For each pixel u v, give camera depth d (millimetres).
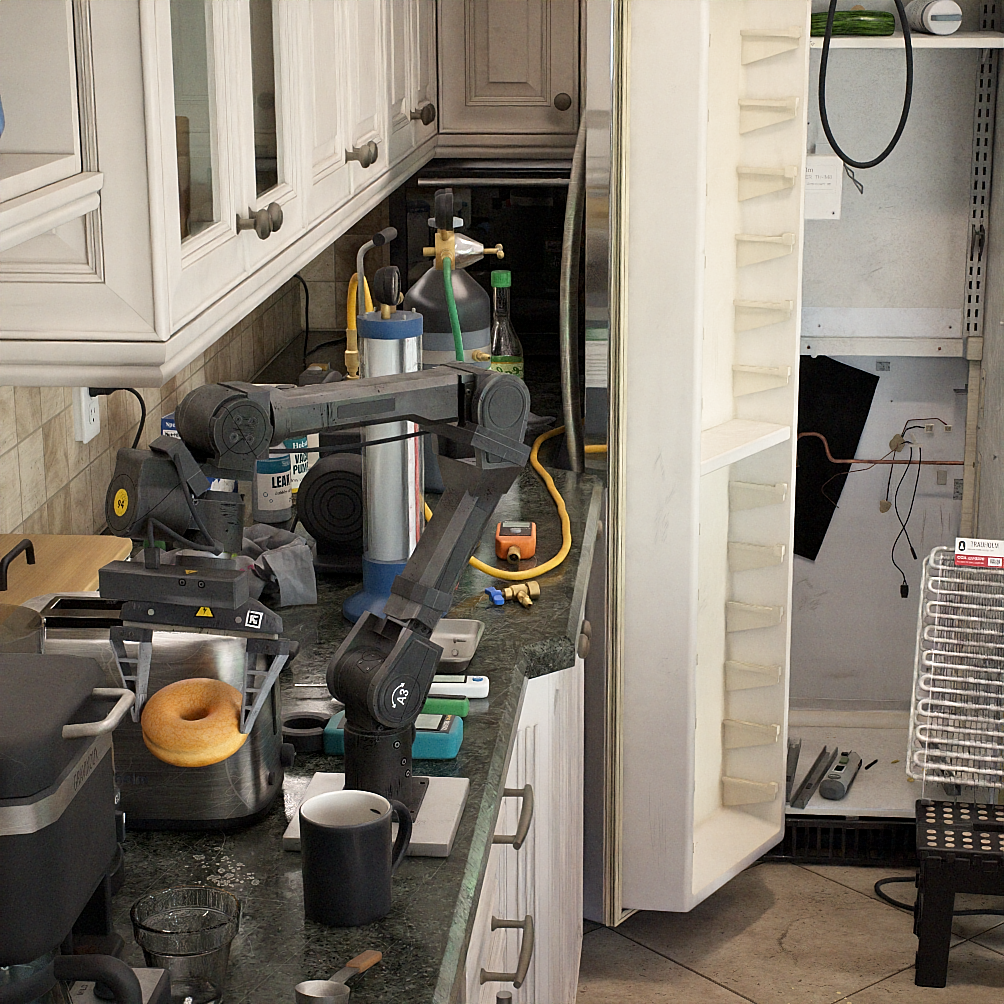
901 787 4127
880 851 4035
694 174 3230
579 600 2717
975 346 4212
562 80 4037
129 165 1957
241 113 2306
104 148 1951
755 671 3758
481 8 4021
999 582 3805
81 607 2079
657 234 3270
